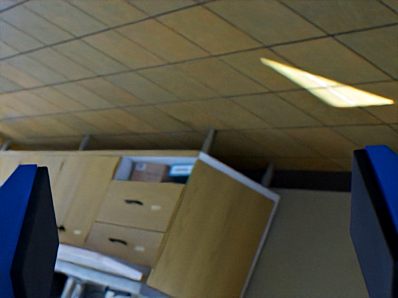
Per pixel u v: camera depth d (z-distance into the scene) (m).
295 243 4.047
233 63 3.255
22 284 0.132
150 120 4.506
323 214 3.969
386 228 0.126
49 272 0.153
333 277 3.740
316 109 3.353
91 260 4.018
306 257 3.941
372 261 0.135
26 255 0.135
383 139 3.361
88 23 3.496
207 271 4.094
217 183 4.116
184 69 3.543
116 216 4.477
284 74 3.149
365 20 2.504
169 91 3.905
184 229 4.042
